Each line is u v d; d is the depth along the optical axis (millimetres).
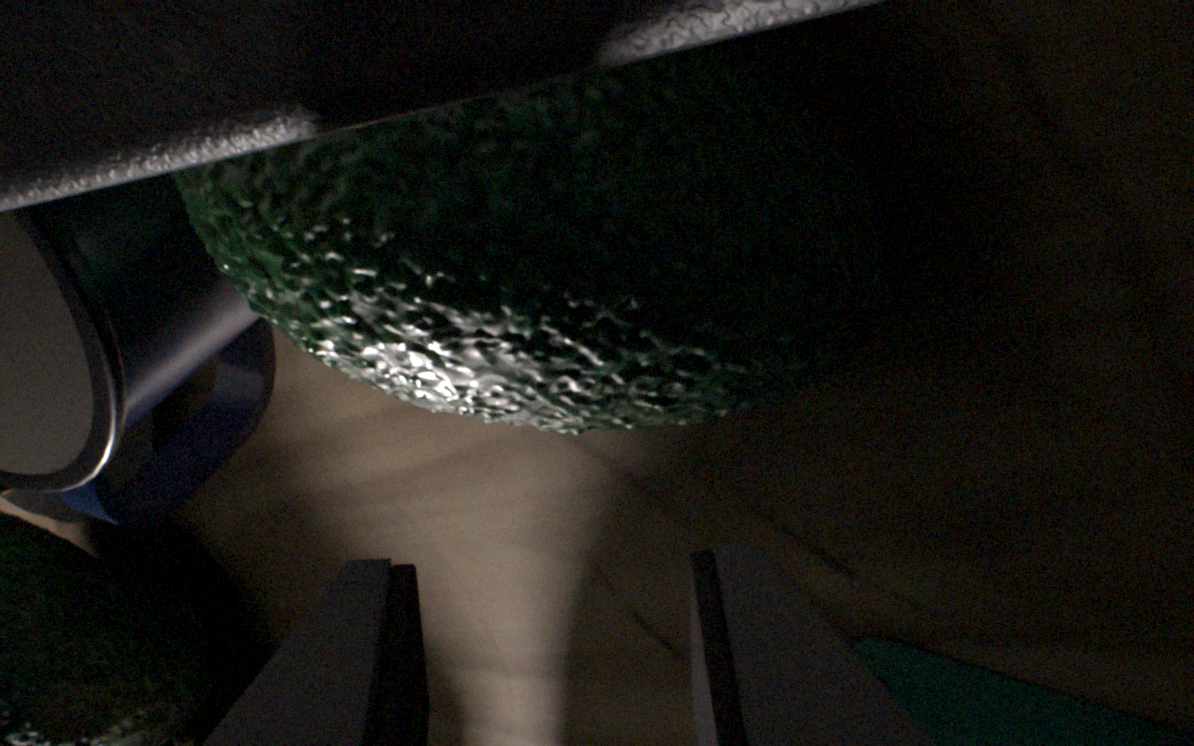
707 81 220
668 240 218
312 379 386
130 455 431
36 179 112
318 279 214
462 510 385
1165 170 244
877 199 255
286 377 390
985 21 245
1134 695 309
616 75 210
